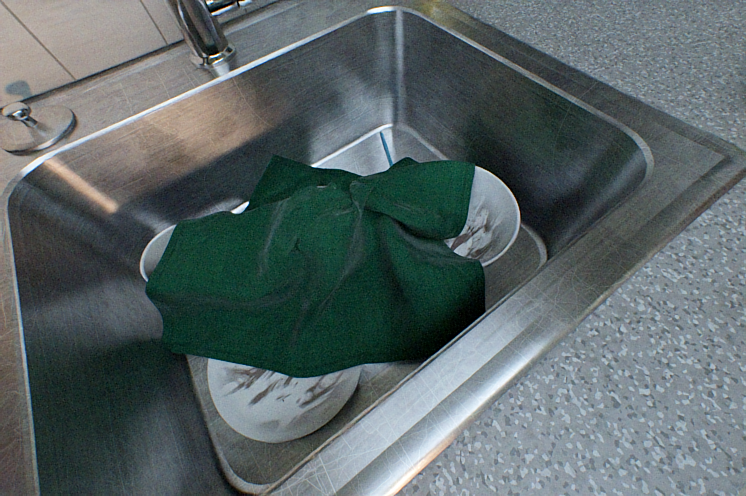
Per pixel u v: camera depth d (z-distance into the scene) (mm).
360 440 178
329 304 380
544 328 199
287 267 340
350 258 352
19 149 319
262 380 356
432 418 180
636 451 169
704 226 230
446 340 329
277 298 368
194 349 374
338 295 384
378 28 435
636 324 200
